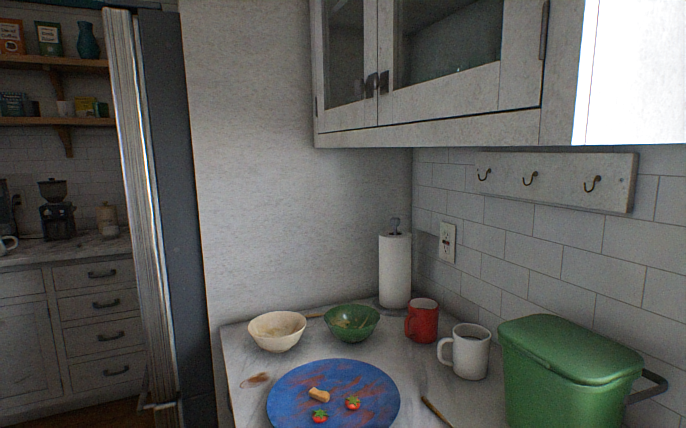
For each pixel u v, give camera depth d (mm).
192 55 922
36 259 1786
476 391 760
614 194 627
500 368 837
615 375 517
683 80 405
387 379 772
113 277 1961
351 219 1172
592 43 341
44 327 1875
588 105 353
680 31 389
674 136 416
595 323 697
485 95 448
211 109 960
